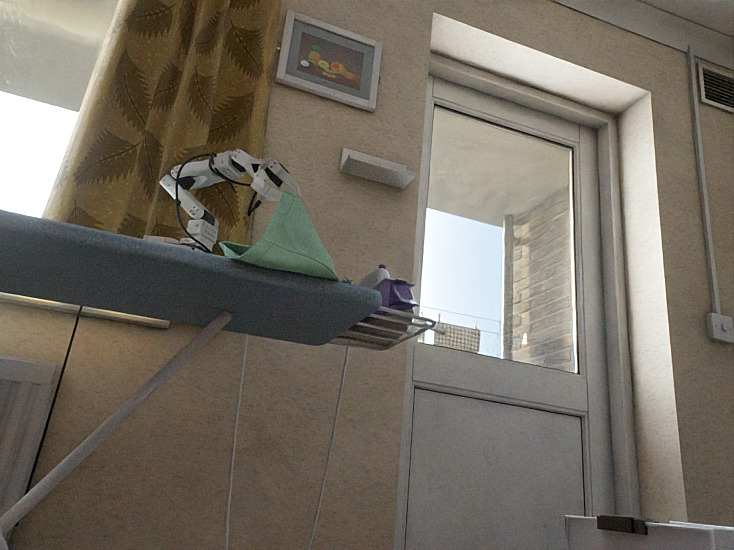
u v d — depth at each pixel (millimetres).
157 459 1335
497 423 1945
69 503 1255
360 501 1463
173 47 1524
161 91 1481
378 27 1930
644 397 2016
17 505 934
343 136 1761
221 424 1402
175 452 1351
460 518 1807
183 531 1312
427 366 1897
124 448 1318
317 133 1732
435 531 1768
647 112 2295
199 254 930
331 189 1693
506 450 1928
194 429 1379
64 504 1252
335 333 1218
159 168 1447
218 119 1587
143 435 1339
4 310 1317
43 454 1264
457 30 2100
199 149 1467
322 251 988
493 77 2283
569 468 1989
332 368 1536
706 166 2291
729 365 2026
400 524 1719
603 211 2337
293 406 1473
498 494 1873
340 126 1767
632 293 2163
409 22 1983
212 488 1356
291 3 1836
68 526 1243
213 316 1180
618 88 2305
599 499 1973
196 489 1344
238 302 1076
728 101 2569
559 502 1939
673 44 2426
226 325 1237
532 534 1874
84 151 1361
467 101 2290
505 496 1879
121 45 1462
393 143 1817
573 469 1993
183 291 1044
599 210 2361
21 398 1193
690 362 1971
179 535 1307
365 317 1100
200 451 1370
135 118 1513
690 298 2057
